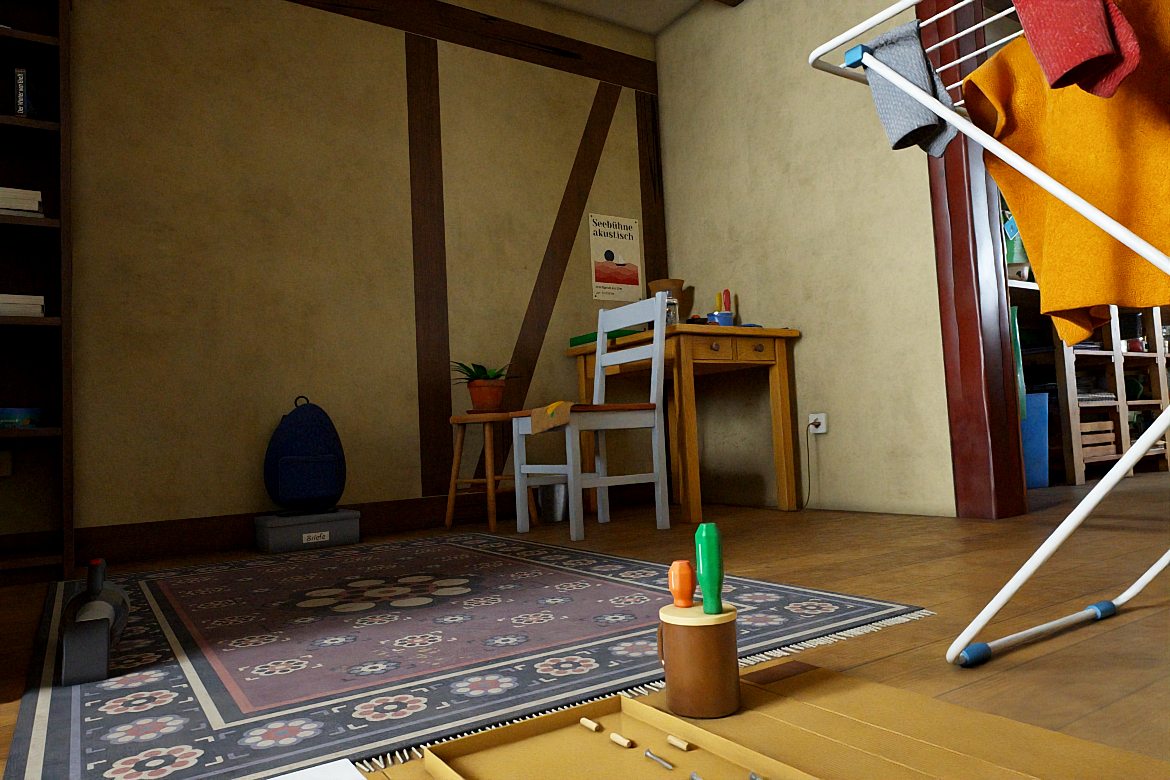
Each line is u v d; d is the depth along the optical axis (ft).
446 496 10.595
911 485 9.298
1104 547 6.351
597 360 10.329
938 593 4.965
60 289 8.360
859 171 9.883
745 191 11.568
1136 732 2.663
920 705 2.965
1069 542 6.687
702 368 10.698
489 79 11.500
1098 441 12.640
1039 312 14.324
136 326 8.755
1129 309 14.541
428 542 8.765
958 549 6.615
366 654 4.098
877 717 2.866
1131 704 2.920
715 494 12.161
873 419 9.735
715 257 12.122
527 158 11.747
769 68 11.151
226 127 9.448
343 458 9.344
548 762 2.591
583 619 4.644
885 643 3.896
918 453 9.217
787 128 10.877
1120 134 3.347
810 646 3.901
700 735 2.654
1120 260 3.309
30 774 2.725
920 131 3.664
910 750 2.563
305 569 7.200
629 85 12.941
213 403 9.120
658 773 2.464
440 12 11.145
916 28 3.657
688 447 9.542
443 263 10.852
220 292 9.260
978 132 3.265
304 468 8.937
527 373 11.440
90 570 4.559
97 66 8.755
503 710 3.134
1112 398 12.961
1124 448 12.973
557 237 11.921
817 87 10.432
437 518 10.499
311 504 9.032
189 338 9.038
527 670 3.666
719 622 2.951
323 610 5.294
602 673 3.560
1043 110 3.684
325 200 10.031
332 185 10.096
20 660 4.435
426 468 10.472
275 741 2.921
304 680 3.686
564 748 2.702
